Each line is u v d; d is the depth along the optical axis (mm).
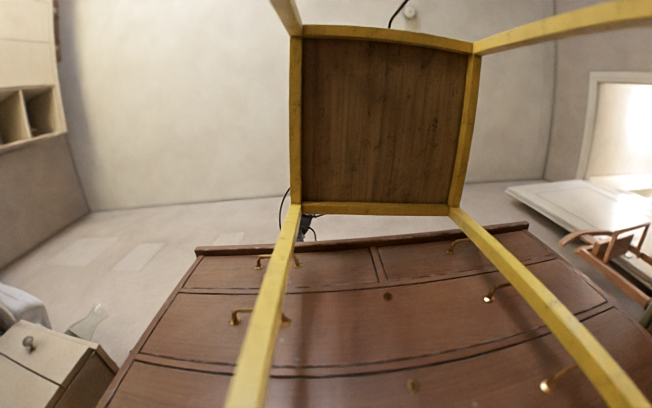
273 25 1802
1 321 352
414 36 423
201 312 434
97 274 1257
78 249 1562
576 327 211
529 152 2245
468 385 268
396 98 495
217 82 1967
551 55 1840
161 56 1835
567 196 1502
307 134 522
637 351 211
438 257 555
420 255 570
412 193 577
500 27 1777
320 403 273
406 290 466
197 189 2345
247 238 1657
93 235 1806
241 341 373
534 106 2056
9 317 368
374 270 536
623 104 1969
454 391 264
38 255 1450
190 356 337
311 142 528
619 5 125
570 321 222
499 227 618
